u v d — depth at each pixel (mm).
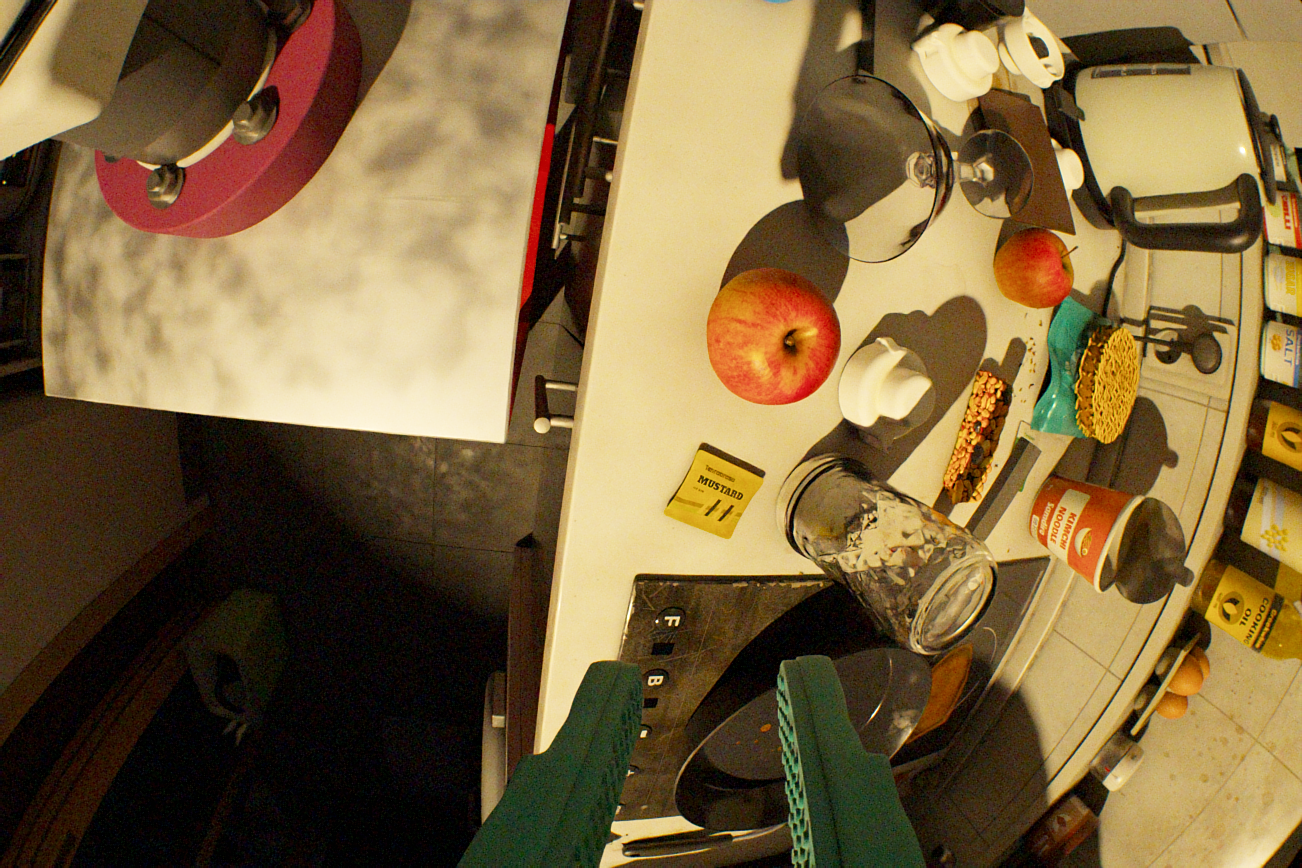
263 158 162
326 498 1102
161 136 119
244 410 231
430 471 1132
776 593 314
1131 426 329
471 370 250
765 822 345
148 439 765
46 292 173
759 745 355
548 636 329
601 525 284
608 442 271
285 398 234
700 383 271
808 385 213
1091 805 281
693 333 263
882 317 281
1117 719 257
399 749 1342
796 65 230
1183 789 156
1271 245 147
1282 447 140
